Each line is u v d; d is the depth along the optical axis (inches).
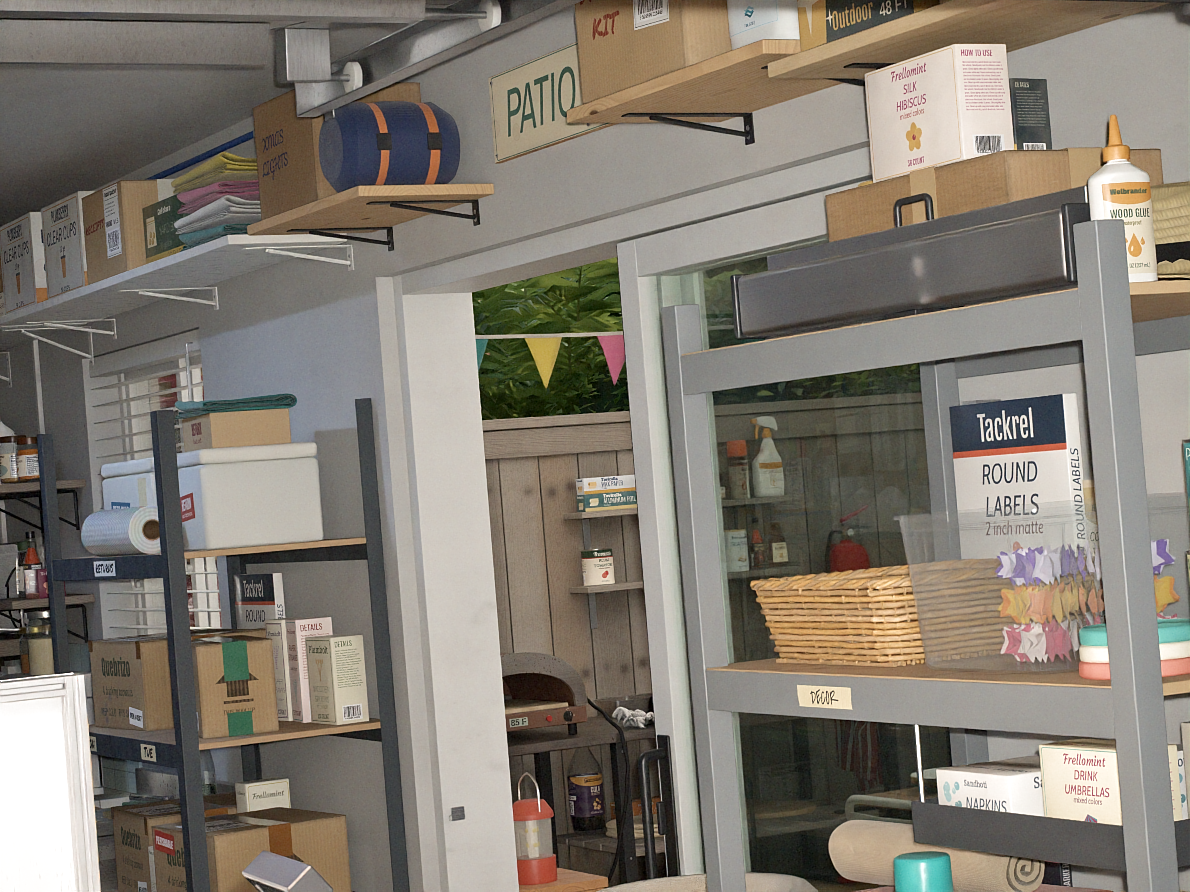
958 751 130.96
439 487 198.38
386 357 198.59
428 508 197.86
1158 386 120.24
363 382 201.80
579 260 180.21
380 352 198.56
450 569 198.46
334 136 178.01
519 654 304.39
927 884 110.45
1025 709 101.81
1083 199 101.91
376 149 176.99
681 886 140.42
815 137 144.08
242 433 200.18
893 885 122.72
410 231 192.32
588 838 321.68
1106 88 122.16
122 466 214.90
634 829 317.97
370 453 199.97
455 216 181.35
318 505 200.75
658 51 139.48
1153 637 96.44
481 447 200.22
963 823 108.19
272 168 190.27
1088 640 100.85
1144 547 96.46
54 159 234.94
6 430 271.68
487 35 136.92
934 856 111.00
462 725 198.26
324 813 202.34
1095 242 96.26
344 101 155.14
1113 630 96.74
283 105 187.62
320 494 201.09
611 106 143.26
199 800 192.11
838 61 124.77
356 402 199.64
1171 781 101.04
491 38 137.90
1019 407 125.15
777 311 119.09
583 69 147.31
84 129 218.85
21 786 100.90
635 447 167.79
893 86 119.09
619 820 307.27
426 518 197.74
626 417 335.91
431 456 198.20
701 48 137.40
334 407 207.24
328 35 150.32
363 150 176.62
